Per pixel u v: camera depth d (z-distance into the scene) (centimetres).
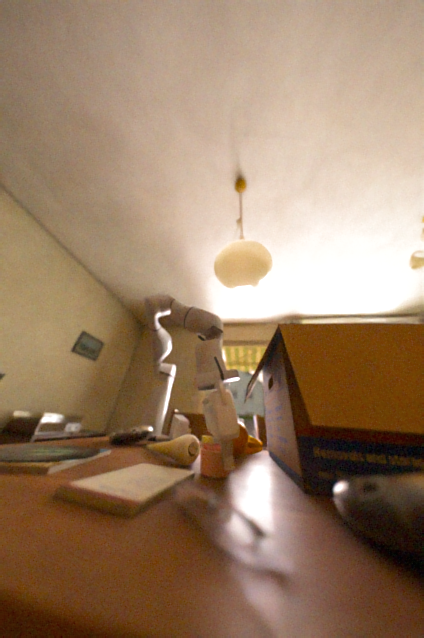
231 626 7.5
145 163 129.5
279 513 17.7
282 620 7.8
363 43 84.1
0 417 144.8
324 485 23.6
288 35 83.7
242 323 323.0
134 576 9.4
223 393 27.0
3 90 104.1
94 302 239.1
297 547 12.8
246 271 74.3
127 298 279.1
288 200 144.1
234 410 26.5
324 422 22.3
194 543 12.4
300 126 108.5
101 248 198.5
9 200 153.7
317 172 127.3
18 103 108.2
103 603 8.0
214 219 161.6
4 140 123.6
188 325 41.7
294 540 13.6
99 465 29.4
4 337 148.4
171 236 179.6
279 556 11.7
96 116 110.7
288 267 203.9
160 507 17.0
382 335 33.7
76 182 143.2
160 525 14.1
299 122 107.1
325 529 15.4
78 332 214.9
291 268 204.8
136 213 161.7
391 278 207.7
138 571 9.8
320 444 26.1
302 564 11.2
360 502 13.7
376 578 10.6
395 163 120.2
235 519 15.9
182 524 14.5
